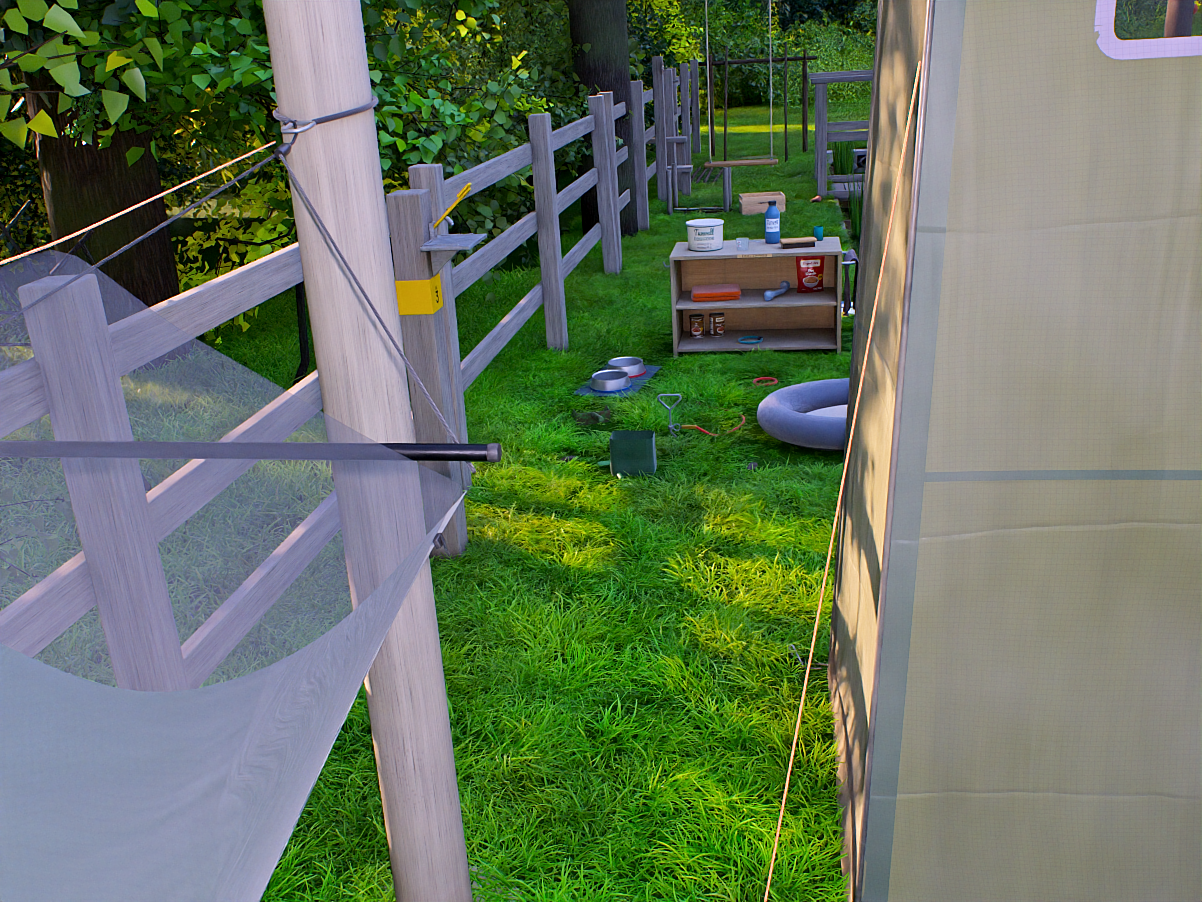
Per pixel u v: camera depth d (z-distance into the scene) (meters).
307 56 1.498
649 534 3.585
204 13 4.619
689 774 2.416
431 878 1.946
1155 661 1.623
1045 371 1.516
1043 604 1.616
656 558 3.399
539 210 5.526
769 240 5.533
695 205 10.365
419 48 6.461
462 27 6.733
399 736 1.850
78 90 2.176
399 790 1.889
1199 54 1.388
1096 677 1.641
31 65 2.083
